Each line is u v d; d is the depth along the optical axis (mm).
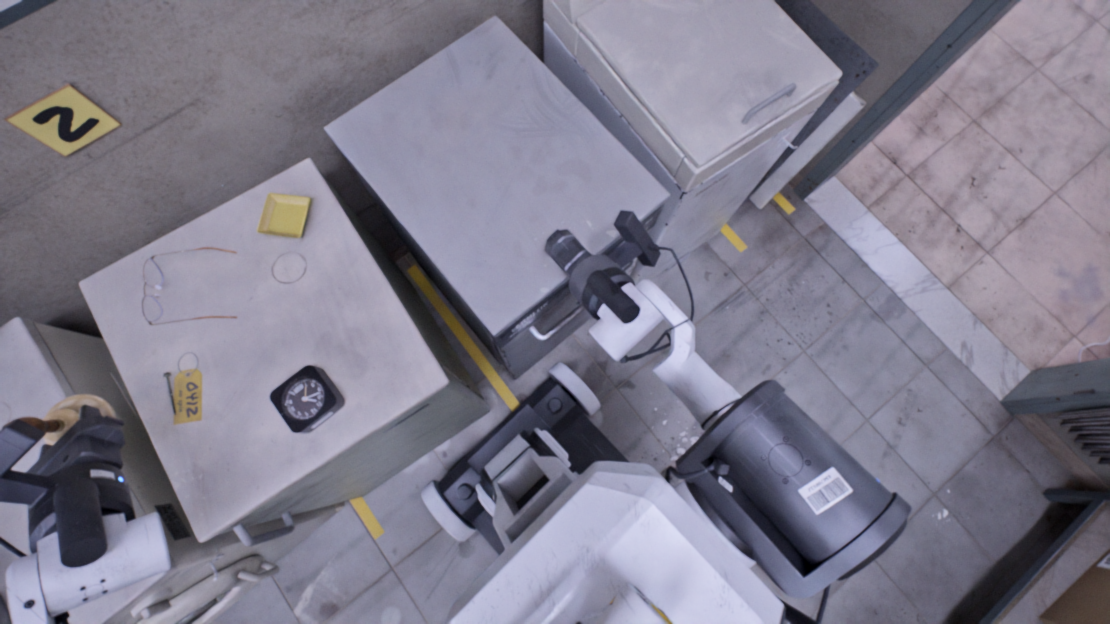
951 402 1791
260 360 944
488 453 1536
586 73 1221
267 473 894
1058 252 1944
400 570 1626
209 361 942
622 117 1192
